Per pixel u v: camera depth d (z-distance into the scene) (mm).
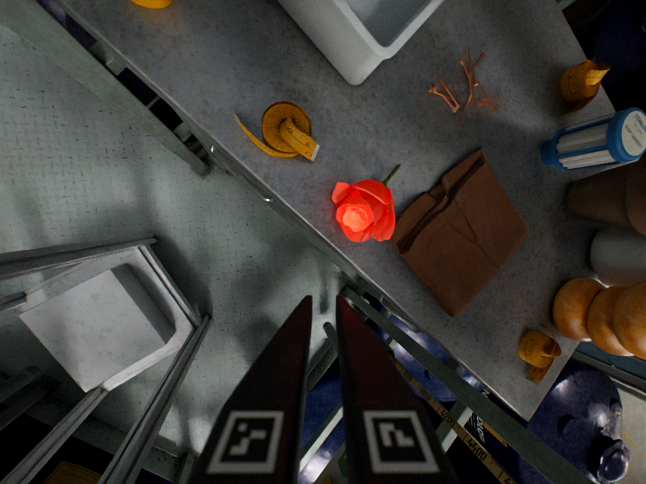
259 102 256
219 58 243
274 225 1131
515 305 376
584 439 2760
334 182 284
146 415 523
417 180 314
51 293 809
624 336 310
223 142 250
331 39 239
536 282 384
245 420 68
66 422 716
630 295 311
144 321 798
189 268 1049
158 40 229
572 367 3000
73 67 313
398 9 285
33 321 721
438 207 309
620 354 342
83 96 910
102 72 349
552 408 2807
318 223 283
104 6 216
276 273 1150
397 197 308
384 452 60
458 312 323
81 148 920
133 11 222
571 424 2741
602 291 359
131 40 223
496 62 332
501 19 329
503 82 338
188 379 1082
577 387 2884
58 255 526
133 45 224
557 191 381
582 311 364
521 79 346
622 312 310
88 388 771
